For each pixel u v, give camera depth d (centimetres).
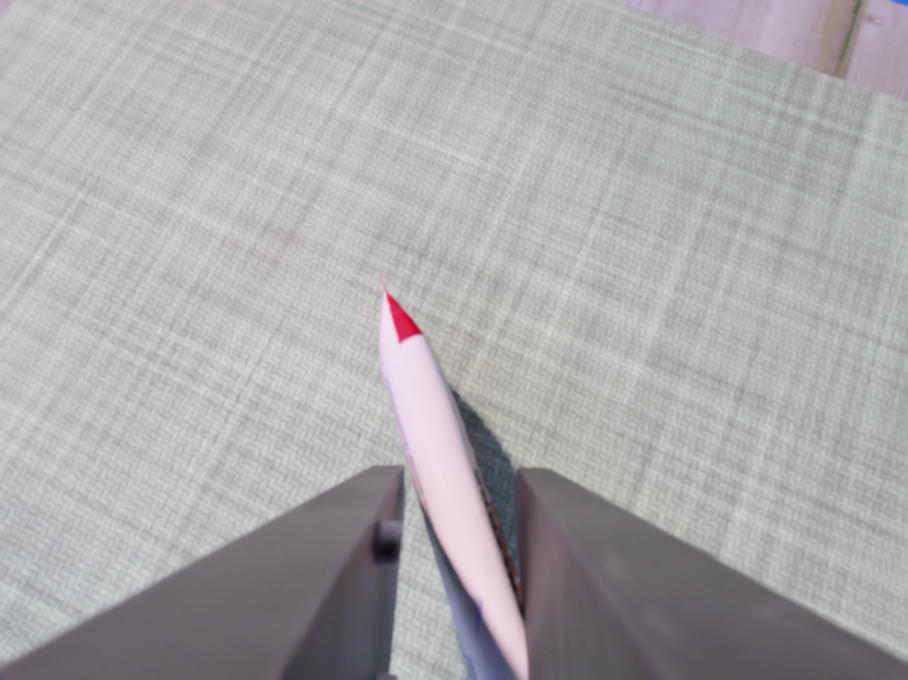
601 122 18.0
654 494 14.9
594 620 5.4
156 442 15.4
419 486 11.3
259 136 18.0
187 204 17.4
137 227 17.2
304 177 17.6
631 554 6.2
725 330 16.1
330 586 5.1
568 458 15.2
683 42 18.9
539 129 18.0
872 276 16.6
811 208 17.2
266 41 19.0
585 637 5.7
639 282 16.6
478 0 19.4
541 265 16.7
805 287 16.5
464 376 15.8
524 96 18.3
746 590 5.2
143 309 16.4
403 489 12.1
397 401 11.5
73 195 17.5
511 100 18.3
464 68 18.6
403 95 18.4
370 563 7.4
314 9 19.3
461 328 16.2
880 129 17.9
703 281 16.6
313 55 18.8
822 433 15.3
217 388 15.8
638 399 15.6
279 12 19.3
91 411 15.6
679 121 18.0
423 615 14.2
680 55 18.7
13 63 18.8
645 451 15.2
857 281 16.5
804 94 18.3
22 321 16.4
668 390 15.7
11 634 14.1
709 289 16.5
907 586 14.3
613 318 16.3
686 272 16.6
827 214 17.1
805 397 15.6
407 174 17.6
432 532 11.2
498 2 19.4
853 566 14.4
